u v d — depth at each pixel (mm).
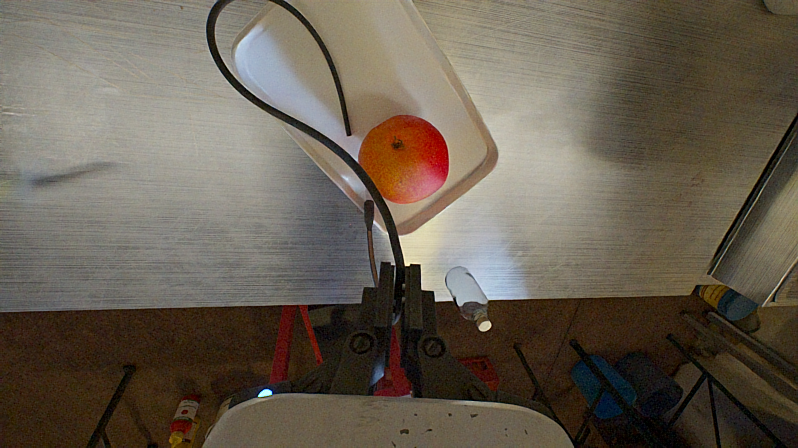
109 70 308
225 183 371
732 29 408
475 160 343
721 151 486
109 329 1383
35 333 1329
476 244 473
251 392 118
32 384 1424
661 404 2096
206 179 365
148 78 316
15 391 1423
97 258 379
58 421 1532
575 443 1983
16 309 386
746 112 465
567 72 392
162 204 368
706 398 2158
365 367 121
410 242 450
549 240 495
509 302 1761
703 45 410
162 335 1444
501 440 91
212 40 199
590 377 1989
